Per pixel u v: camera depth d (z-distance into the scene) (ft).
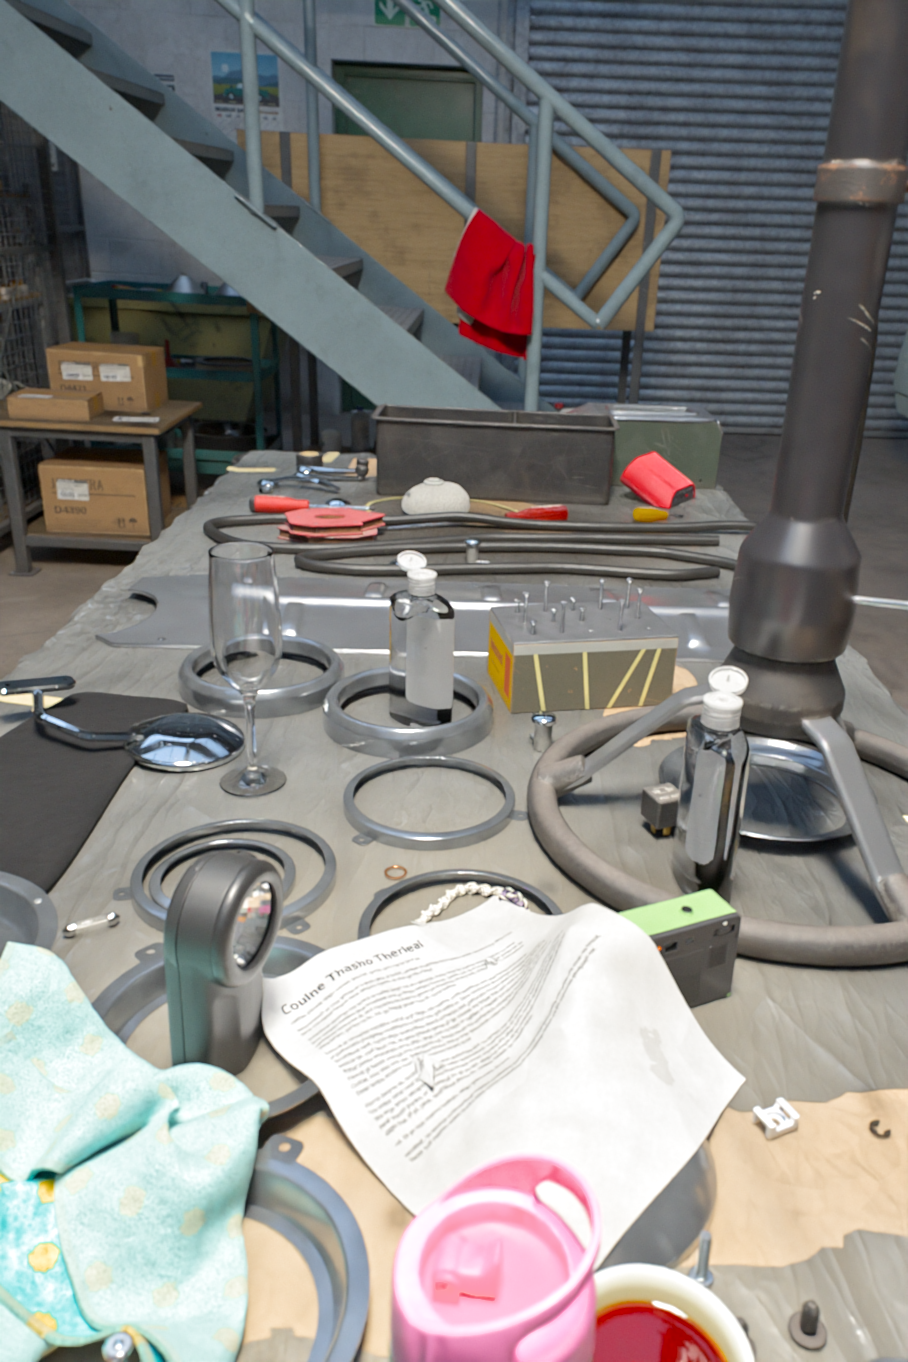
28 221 14.622
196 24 21.363
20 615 11.878
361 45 21.471
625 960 2.216
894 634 12.470
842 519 2.760
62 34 13.939
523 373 15.450
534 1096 1.989
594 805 3.196
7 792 3.083
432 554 5.486
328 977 2.345
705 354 23.399
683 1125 1.993
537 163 10.992
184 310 20.502
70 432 12.523
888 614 13.110
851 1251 1.865
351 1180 1.951
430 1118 2.027
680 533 6.056
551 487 6.544
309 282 11.436
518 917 2.620
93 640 4.232
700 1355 1.545
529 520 5.964
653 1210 1.829
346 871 2.827
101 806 3.029
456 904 2.713
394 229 14.988
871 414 23.847
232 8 10.489
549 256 15.112
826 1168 2.024
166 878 2.773
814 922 2.713
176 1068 1.982
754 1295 1.781
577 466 6.493
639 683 3.827
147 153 10.997
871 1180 2.005
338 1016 2.239
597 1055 2.041
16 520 12.896
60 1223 1.744
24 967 2.091
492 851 2.941
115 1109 1.848
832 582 2.718
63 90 10.799
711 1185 1.931
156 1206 1.745
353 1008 2.250
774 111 21.658
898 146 2.415
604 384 23.594
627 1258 1.782
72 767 3.228
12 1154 1.872
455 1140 1.960
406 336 11.633
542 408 15.626
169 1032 2.078
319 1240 1.812
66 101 10.833
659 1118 1.978
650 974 2.228
